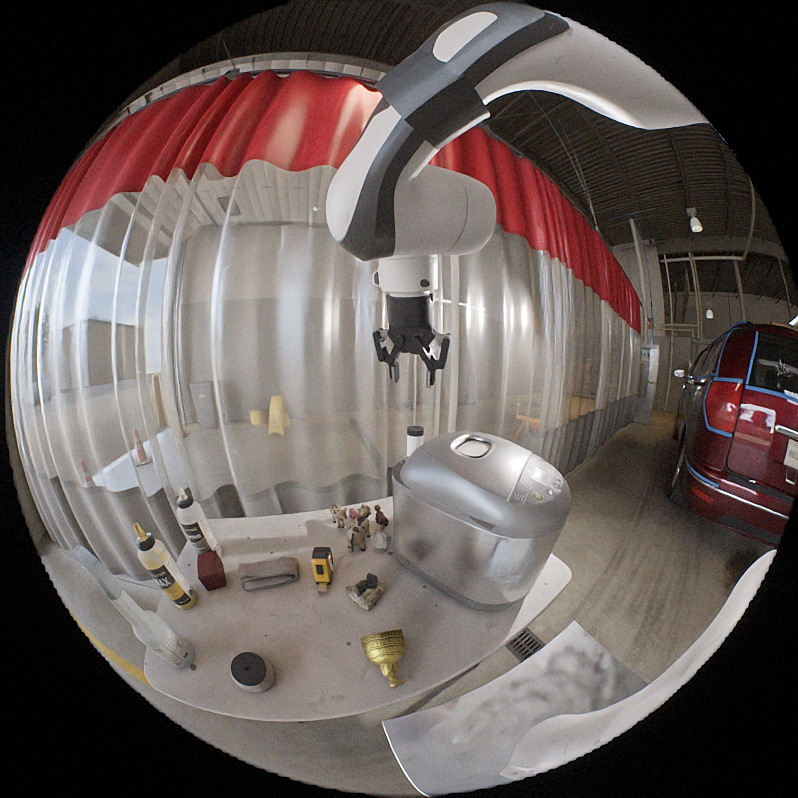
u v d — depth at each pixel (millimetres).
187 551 295
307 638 208
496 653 469
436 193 129
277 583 306
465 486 284
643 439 2416
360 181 103
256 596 263
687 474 681
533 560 234
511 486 273
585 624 458
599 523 1109
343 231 139
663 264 4224
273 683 104
